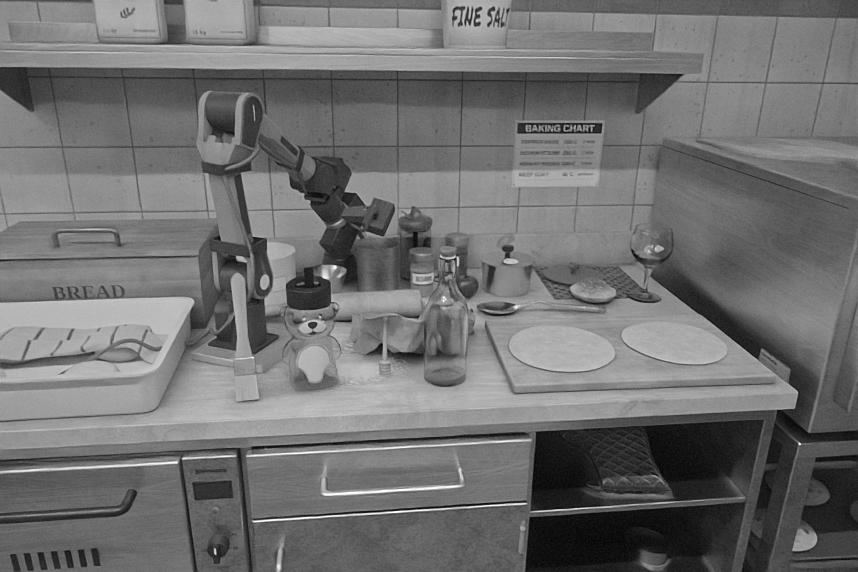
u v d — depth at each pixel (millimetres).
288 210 1610
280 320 1360
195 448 1049
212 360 1171
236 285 1047
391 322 1126
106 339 1139
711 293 1425
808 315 1124
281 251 1507
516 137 1609
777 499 1213
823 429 1133
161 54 1216
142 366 1151
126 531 1059
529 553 1374
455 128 1588
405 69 1275
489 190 1650
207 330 1241
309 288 1034
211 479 1051
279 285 1421
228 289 1168
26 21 1404
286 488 1071
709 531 1355
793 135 1694
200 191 1568
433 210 1651
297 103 1525
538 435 1404
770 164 1268
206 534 1085
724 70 1615
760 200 1246
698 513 1397
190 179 1556
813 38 1614
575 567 1339
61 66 1203
